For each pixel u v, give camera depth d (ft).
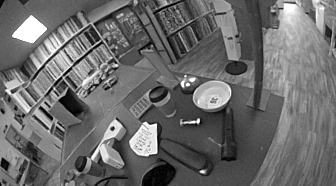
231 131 0.834
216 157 0.823
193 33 9.670
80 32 9.436
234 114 1.018
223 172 0.711
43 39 6.426
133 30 14.151
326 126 1.568
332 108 1.605
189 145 1.010
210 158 0.840
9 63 3.184
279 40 5.762
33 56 6.122
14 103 3.409
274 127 0.727
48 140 5.740
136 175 0.977
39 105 6.712
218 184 0.661
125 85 2.677
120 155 1.242
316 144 1.596
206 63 7.526
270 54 5.331
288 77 3.775
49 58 7.684
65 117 2.394
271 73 4.467
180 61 9.363
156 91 1.220
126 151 1.254
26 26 2.875
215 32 11.258
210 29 10.946
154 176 0.740
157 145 1.154
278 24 6.674
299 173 1.520
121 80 3.082
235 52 5.013
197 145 0.976
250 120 0.894
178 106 1.434
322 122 1.766
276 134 2.772
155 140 1.152
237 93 1.167
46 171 6.658
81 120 2.512
